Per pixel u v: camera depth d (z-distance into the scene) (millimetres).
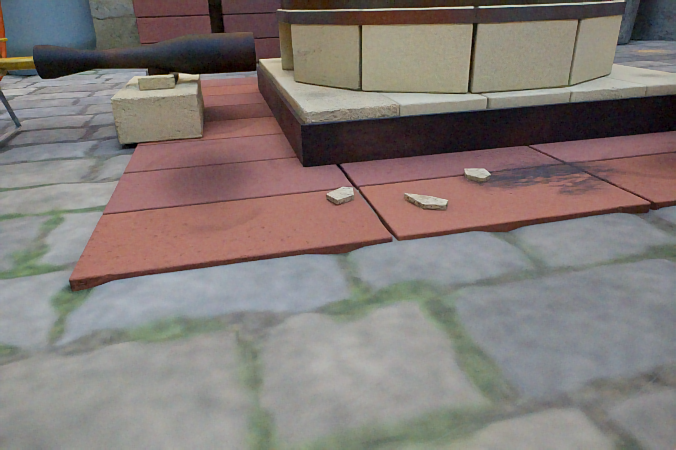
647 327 291
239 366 274
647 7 1947
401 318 307
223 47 747
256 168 573
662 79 678
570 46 619
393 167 562
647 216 445
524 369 264
